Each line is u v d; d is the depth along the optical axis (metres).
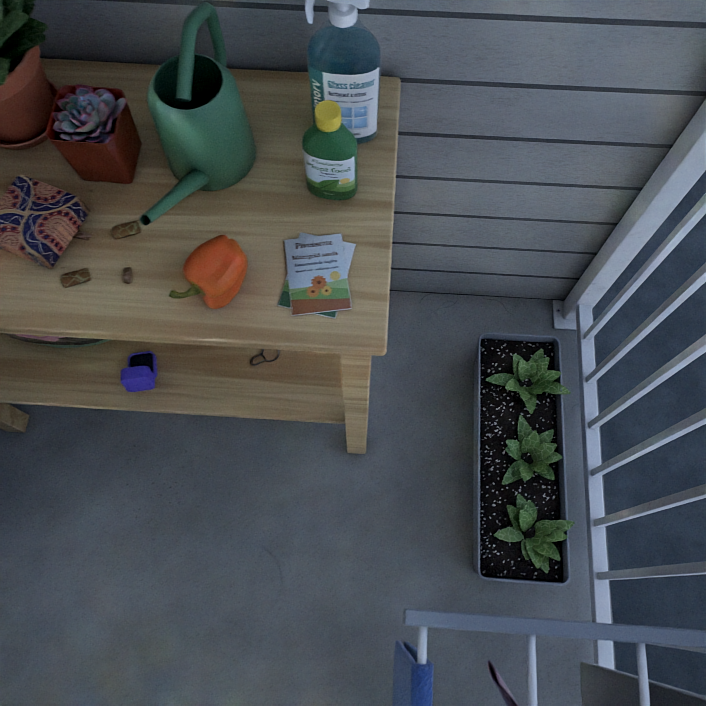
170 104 0.951
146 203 0.972
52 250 0.917
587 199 1.345
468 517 1.599
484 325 1.766
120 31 1.015
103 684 1.482
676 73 1.022
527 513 1.425
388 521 1.597
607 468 1.431
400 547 1.577
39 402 1.473
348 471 1.638
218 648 1.505
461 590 1.544
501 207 1.392
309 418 1.457
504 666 1.491
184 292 0.883
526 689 1.475
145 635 1.515
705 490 1.015
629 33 0.957
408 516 1.601
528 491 1.483
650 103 1.084
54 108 0.906
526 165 1.255
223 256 0.865
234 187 0.980
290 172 0.989
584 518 1.598
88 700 1.472
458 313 1.778
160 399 1.474
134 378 1.407
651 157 1.210
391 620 1.523
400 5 0.937
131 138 0.958
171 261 0.940
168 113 0.851
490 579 1.401
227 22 0.985
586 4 0.916
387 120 1.019
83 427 1.678
